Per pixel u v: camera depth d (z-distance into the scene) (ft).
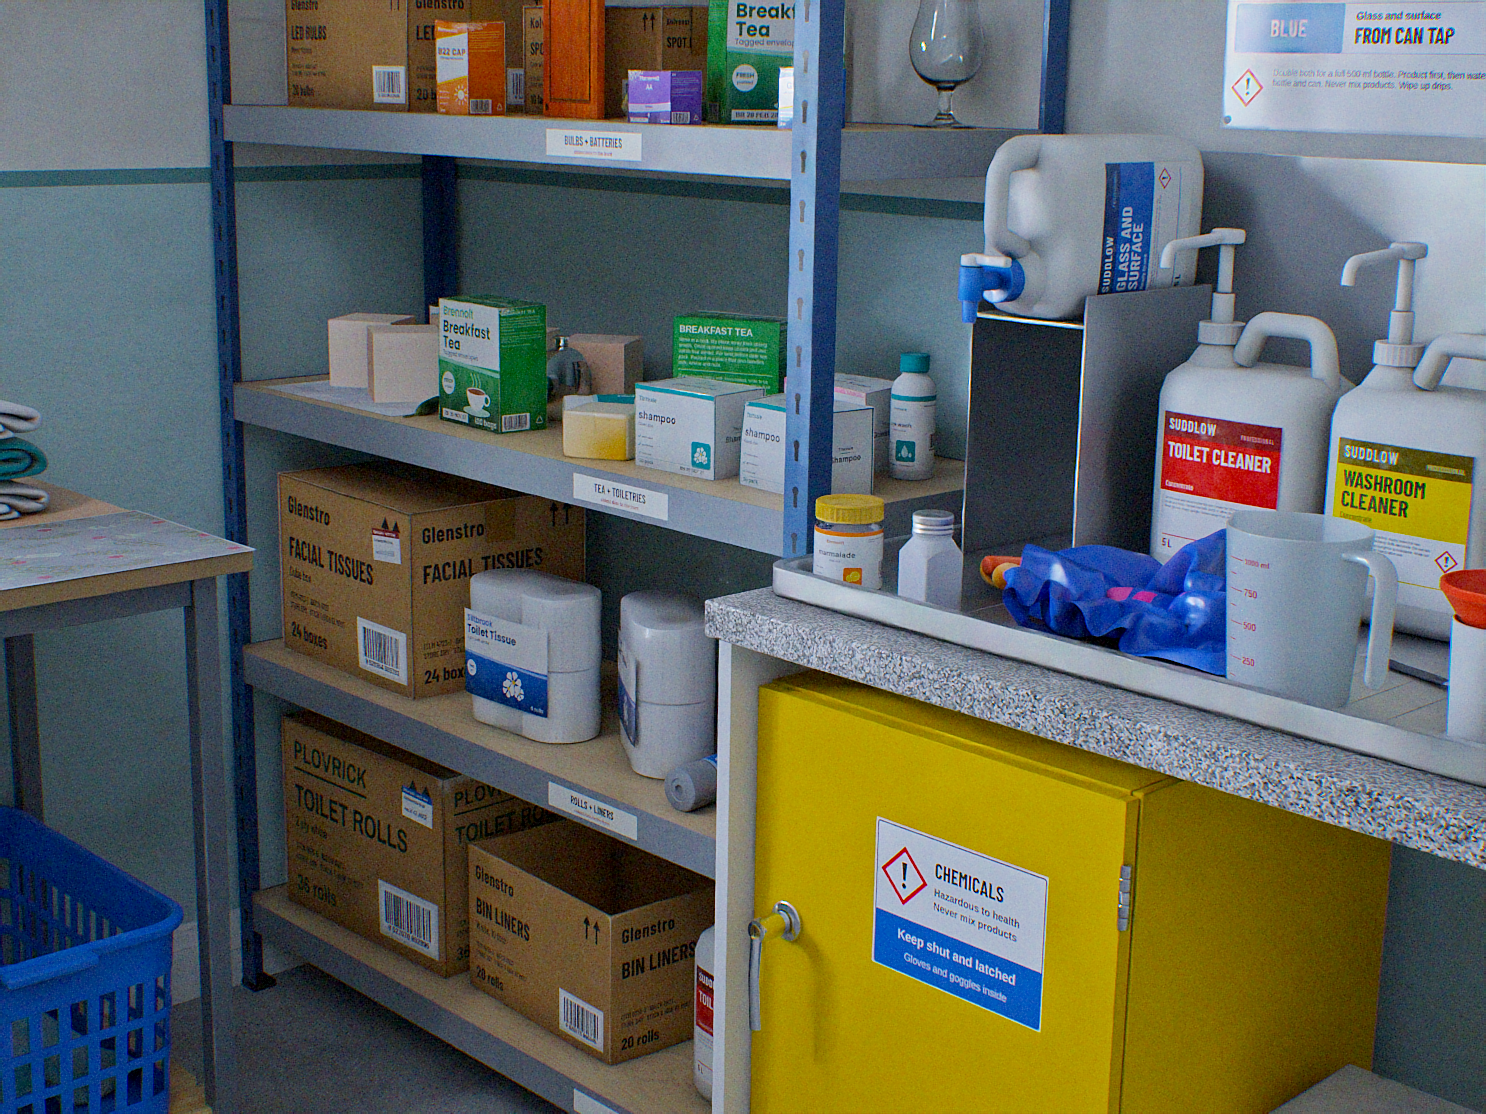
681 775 8.176
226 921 8.461
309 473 10.233
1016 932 6.260
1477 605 5.150
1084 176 6.847
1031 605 6.486
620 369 9.362
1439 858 7.214
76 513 8.721
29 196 9.360
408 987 9.654
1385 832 5.103
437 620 9.558
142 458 9.967
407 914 9.909
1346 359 7.187
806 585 6.746
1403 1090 6.673
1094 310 6.936
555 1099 8.914
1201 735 5.499
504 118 8.206
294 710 10.808
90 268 9.618
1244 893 6.404
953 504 7.820
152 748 10.279
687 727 8.522
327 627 10.048
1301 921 6.677
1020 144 6.895
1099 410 7.051
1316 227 7.199
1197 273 7.575
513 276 10.539
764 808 7.009
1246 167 7.365
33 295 9.455
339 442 9.413
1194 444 6.911
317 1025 10.370
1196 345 7.372
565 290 10.252
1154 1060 6.219
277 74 10.097
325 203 10.404
